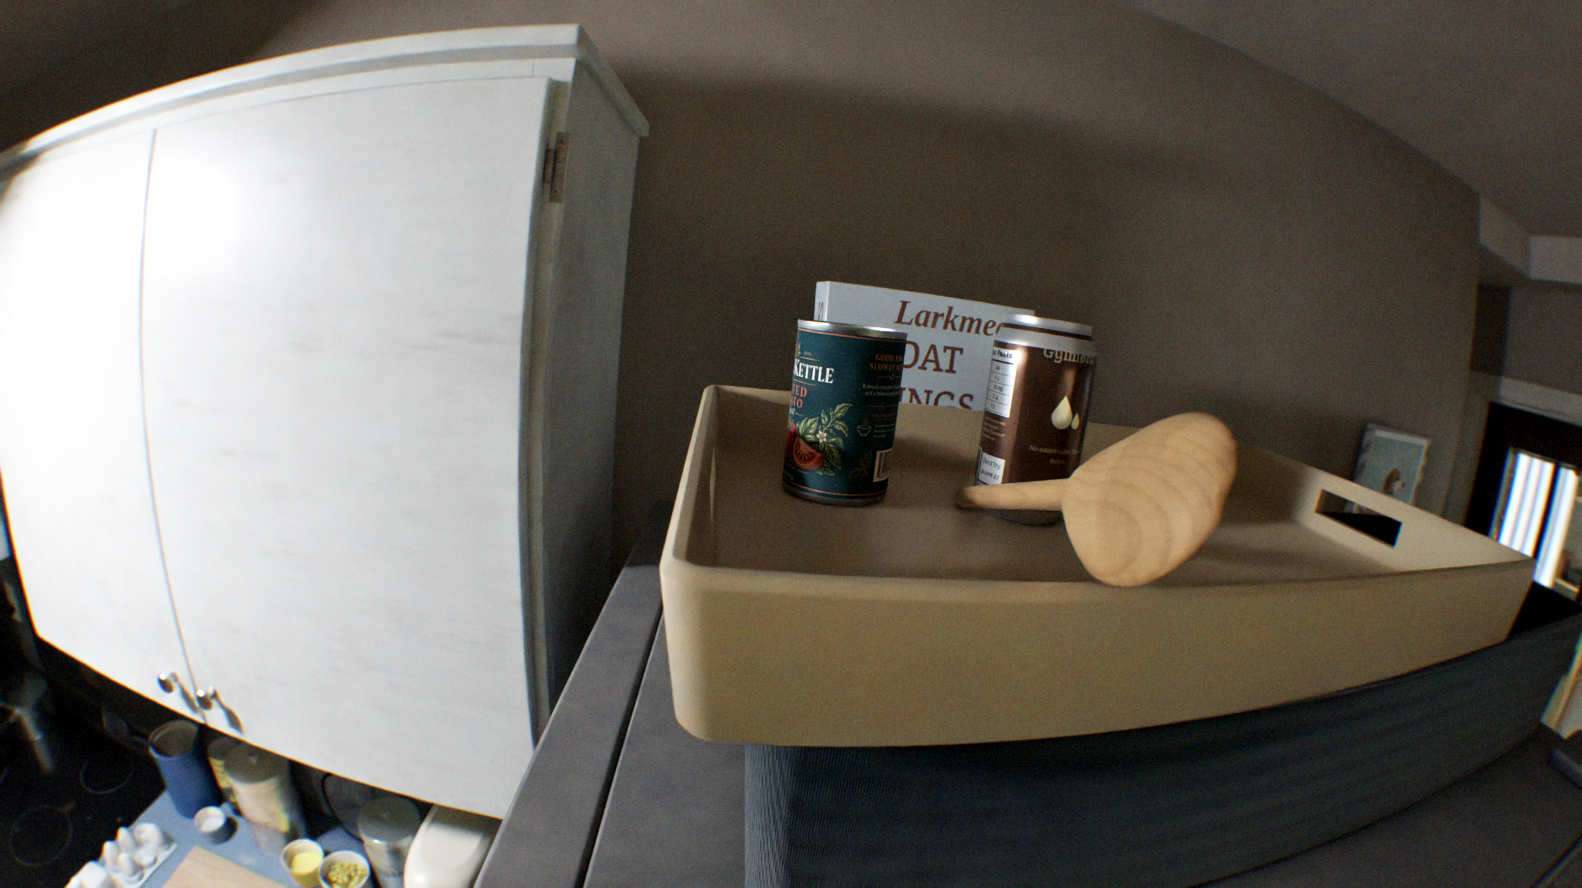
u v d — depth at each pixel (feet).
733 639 0.528
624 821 0.951
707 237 2.650
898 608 0.531
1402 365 2.890
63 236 1.453
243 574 1.780
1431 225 2.704
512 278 1.631
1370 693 0.718
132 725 3.099
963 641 0.549
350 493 1.736
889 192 2.637
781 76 2.514
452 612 1.827
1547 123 1.438
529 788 0.983
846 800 0.676
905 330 1.792
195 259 1.545
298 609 1.813
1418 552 1.025
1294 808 0.775
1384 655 0.652
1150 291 2.759
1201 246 2.718
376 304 1.624
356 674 1.869
